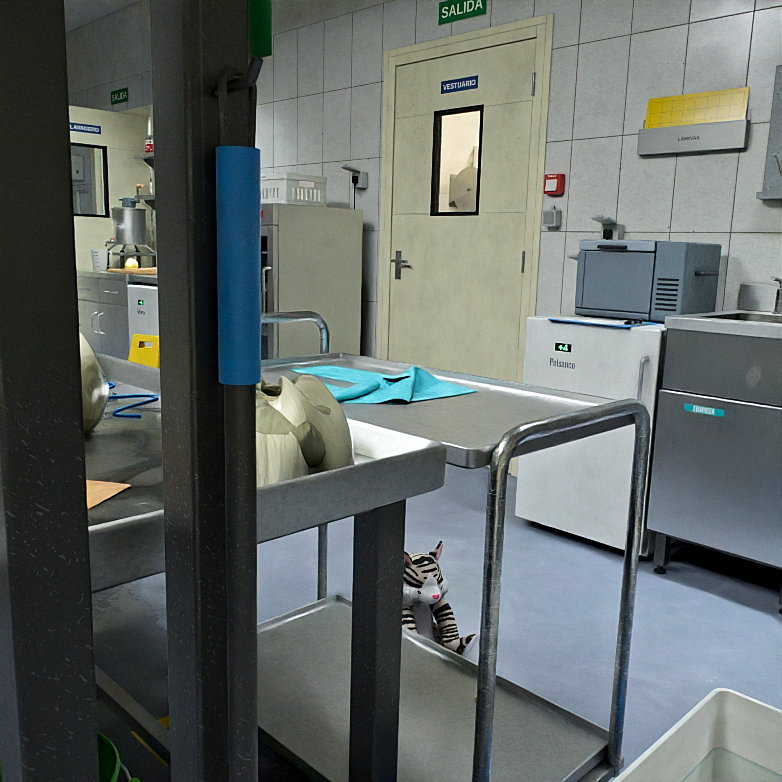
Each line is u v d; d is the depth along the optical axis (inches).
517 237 143.86
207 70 19.81
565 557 110.76
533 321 115.75
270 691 62.30
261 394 34.38
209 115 20.04
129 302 194.16
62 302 18.09
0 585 18.78
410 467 33.26
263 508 27.91
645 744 68.78
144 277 191.10
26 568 18.42
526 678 78.91
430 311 161.41
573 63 131.82
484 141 146.81
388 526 35.03
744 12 111.65
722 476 96.63
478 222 149.94
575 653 84.15
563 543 116.11
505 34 140.58
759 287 113.53
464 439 44.14
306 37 179.66
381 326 172.03
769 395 91.63
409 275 164.56
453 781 52.34
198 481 21.47
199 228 20.32
